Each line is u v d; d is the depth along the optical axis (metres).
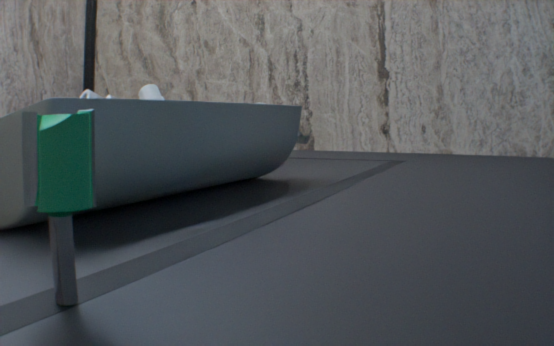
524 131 0.922
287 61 1.073
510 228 0.300
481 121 0.950
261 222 0.331
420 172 0.636
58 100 0.263
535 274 0.205
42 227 0.303
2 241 0.262
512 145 0.932
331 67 1.043
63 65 1.162
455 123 0.968
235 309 0.178
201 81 1.142
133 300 0.184
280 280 0.212
